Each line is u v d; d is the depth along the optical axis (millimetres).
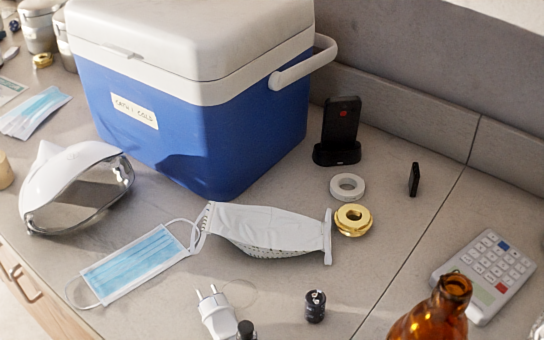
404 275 620
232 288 611
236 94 624
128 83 688
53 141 864
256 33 610
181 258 647
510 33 637
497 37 655
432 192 741
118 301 593
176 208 725
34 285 866
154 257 648
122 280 617
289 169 791
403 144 837
